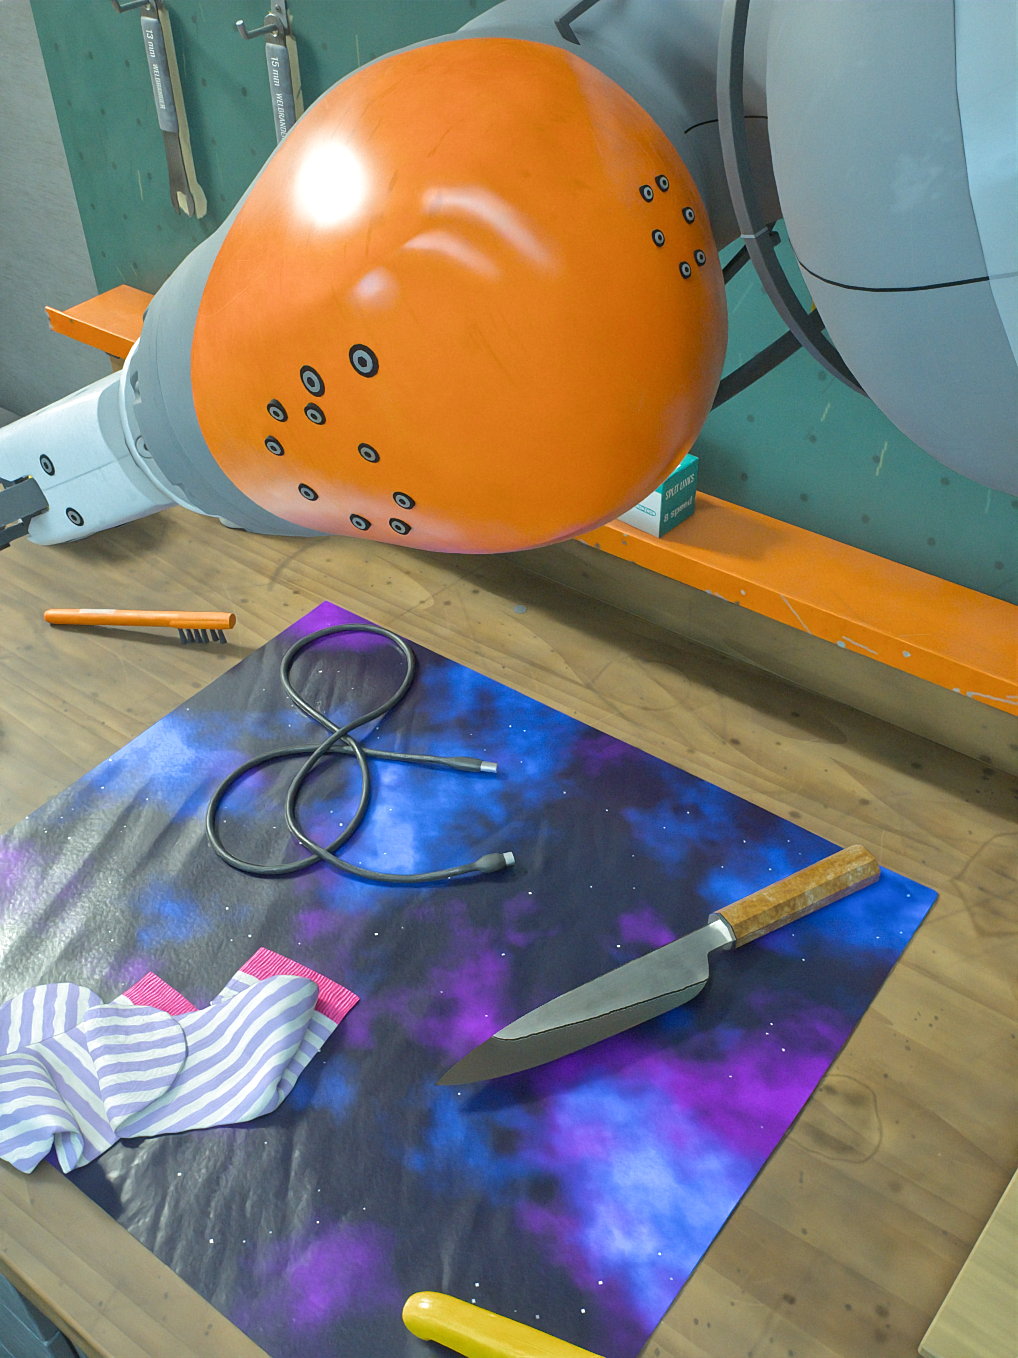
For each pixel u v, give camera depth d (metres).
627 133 0.314
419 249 0.285
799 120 0.224
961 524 0.912
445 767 1.015
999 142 0.194
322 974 0.870
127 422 0.451
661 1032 0.830
